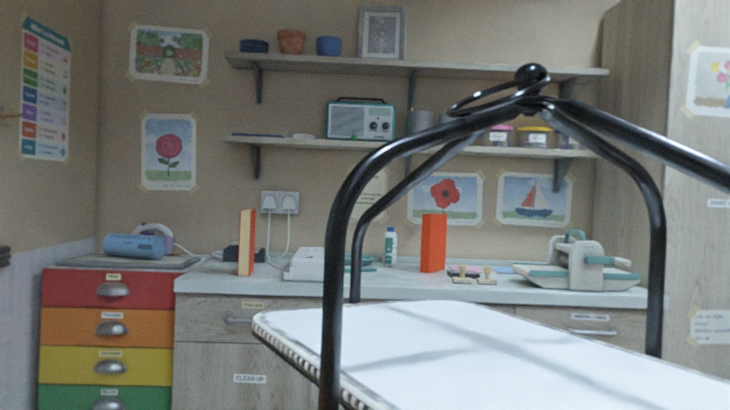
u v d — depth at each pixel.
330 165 2.319
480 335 0.806
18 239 1.755
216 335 1.743
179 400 1.745
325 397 0.535
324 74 2.308
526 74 0.631
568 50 2.335
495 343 0.767
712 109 1.825
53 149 1.939
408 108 2.318
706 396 0.598
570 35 2.334
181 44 2.288
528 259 2.353
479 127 0.605
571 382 0.621
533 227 2.350
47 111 1.892
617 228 2.122
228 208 2.311
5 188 1.678
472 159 2.335
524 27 2.327
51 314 1.841
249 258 1.808
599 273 1.785
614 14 2.220
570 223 2.353
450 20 2.318
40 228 1.878
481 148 2.134
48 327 1.842
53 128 1.934
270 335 0.783
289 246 2.322
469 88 2.327
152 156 2.296
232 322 1.703
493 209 2.343
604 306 1.758
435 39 2.318
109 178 2.294
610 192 2.188
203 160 2.303
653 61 1.924
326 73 2.308
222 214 2.311
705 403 0.578
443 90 2.324
